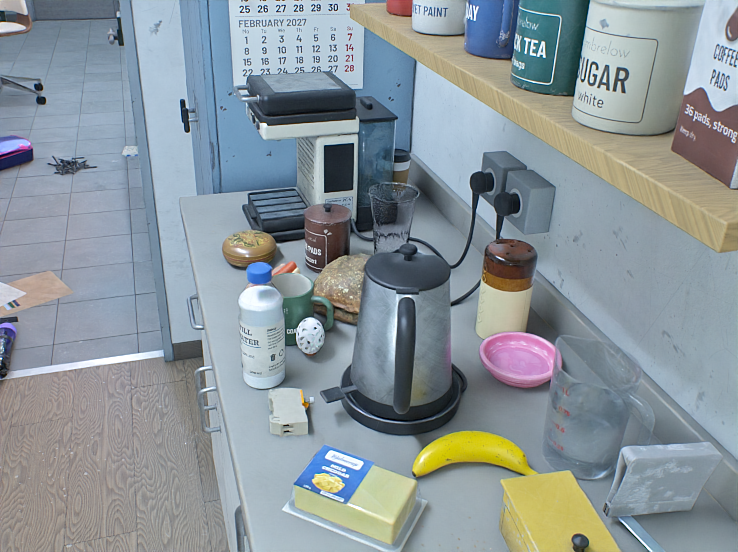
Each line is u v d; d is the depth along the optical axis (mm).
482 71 793
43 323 2836
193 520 2003
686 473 841
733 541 846
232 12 1556
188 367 2613
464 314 1267
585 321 1144
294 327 1149
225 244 1386
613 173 563
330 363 1130
